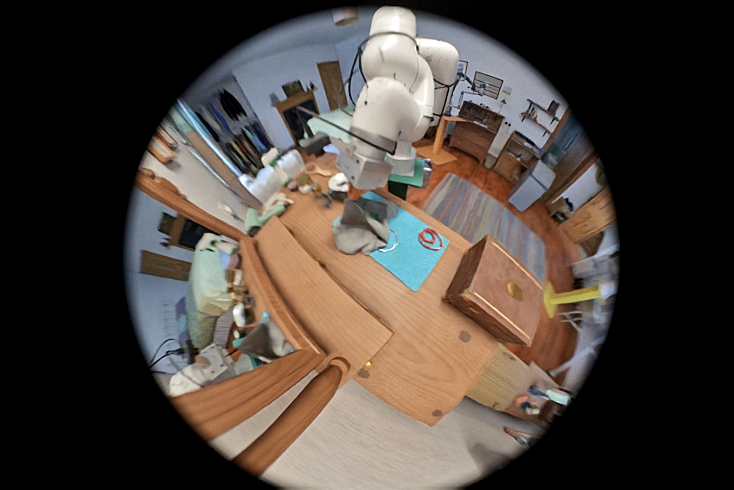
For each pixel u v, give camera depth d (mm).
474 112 1193
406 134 146
